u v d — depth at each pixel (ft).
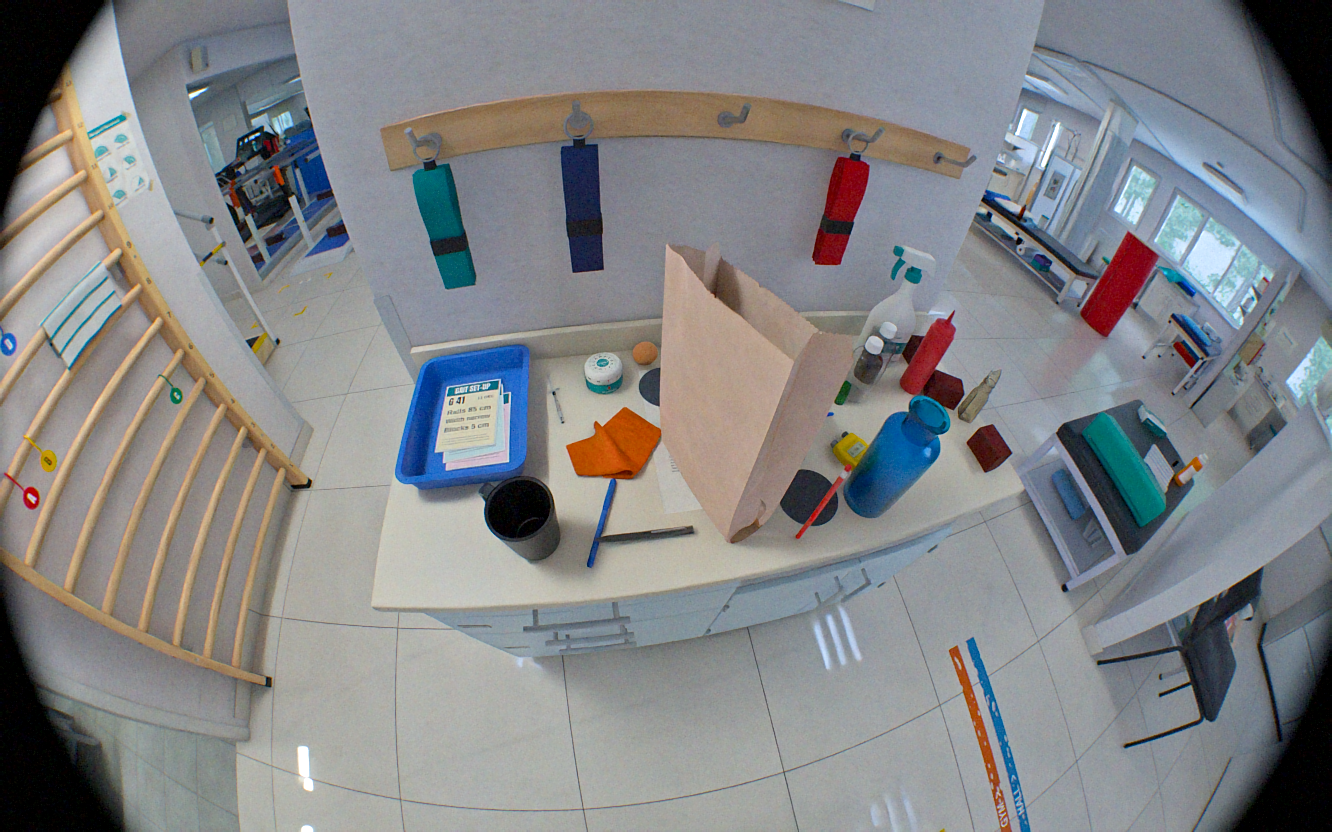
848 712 3.250
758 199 2.016
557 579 1.634
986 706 3.071
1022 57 1.280
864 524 1.871
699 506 1.913
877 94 1.572
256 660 2.721
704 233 2.134
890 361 2.600
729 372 1.194
